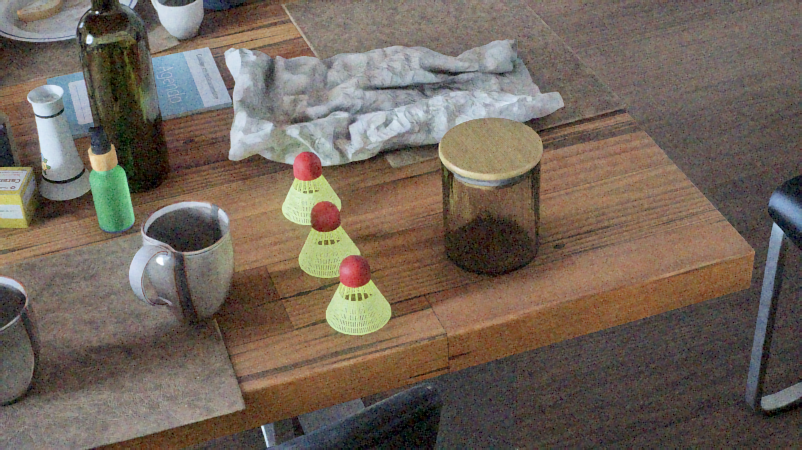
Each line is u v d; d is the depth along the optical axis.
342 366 1.361
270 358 1.371
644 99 3.109
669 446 2.286
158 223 1.398
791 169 2.874
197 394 1.334
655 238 1.489
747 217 2.755
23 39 1.851
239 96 1.654
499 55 1.709
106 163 1.492
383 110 1.645
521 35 1.838
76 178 1.598
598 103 1.700
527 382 2.420
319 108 1.621
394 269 1.470
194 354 1.379
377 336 1.388
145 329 1.412
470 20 1.876
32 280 1.483
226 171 1.628
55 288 1.471
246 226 1.542
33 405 1.333
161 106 1.736
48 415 1.322
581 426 2.331
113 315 1.432
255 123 1.575
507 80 1.737
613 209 1.533
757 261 2.647
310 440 0.992
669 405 2.360
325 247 1.457
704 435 2.301
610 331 2.513
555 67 1.771
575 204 1.544
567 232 1.505
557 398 2.386
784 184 2.064
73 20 1.917
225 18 1.917
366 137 1.589
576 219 1.522
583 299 1.421
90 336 1.408
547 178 1.585
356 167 1.621
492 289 1.436
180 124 1.712
